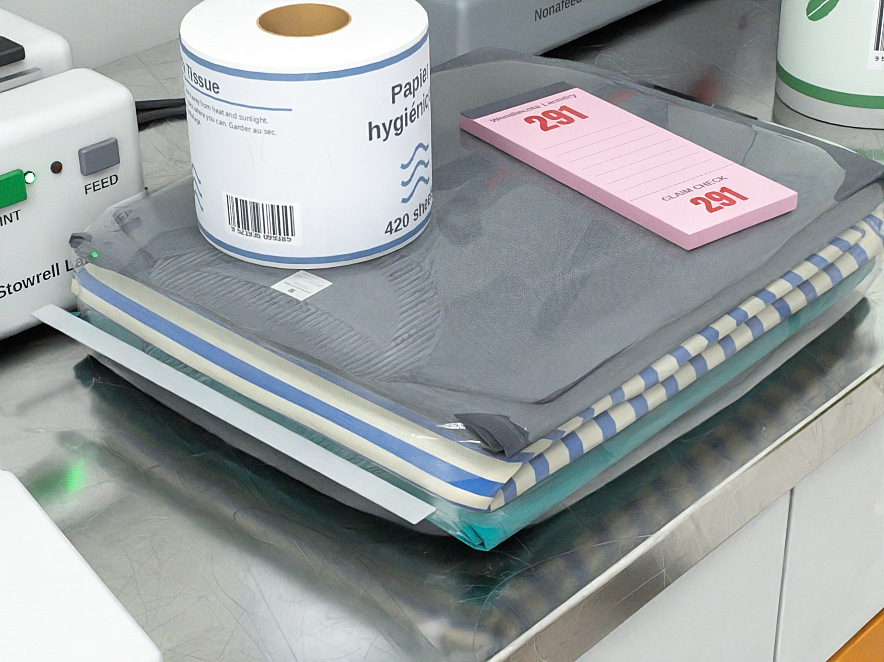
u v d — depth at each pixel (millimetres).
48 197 876
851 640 1030
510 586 725
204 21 811
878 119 1109
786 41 1131
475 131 936
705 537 786
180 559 745
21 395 859
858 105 1107
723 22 1279
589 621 732
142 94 1182
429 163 837
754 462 800
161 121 1142
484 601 717
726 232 832
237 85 772
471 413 717
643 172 875
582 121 930
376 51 775
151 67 1223
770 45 1239
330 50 777
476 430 709
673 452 807
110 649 654
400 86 788
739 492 797
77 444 821
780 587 926
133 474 799
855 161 911
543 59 1040
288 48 780
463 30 1139
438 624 705
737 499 798
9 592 654
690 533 774
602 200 863
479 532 725
